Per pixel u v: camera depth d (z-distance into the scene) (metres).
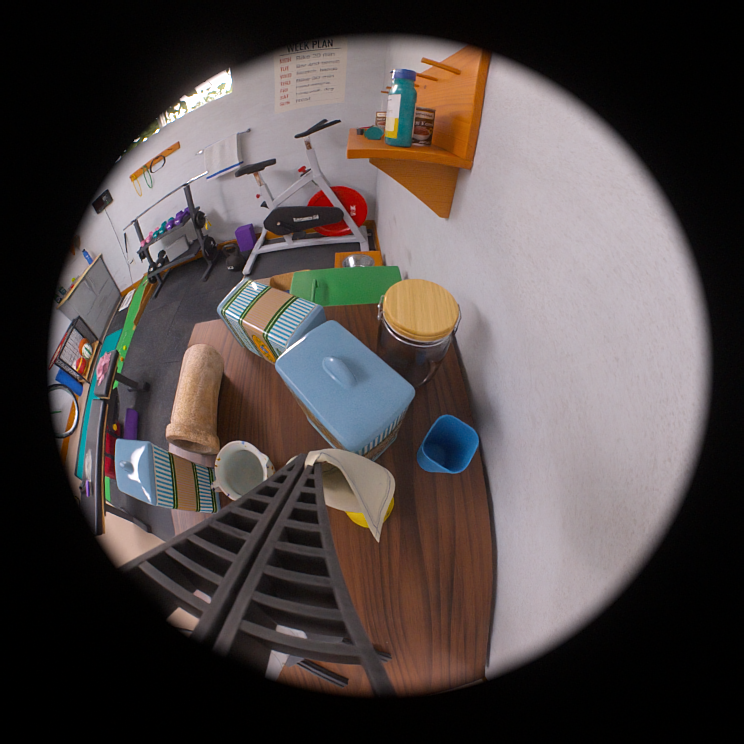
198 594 0.158
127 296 1.527
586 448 0.160
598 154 0.055
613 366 0.130
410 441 0.378
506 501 0.299
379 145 0.291
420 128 0.283
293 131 0.978
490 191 0.271
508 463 0.309
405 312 0.290
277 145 1.059
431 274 0.616
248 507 0.064
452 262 0.471
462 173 0.332
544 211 0.179
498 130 0.173
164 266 1.296
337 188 1.289
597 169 0.069
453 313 0.294
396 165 0.332
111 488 0.574
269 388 0.409
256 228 1.711
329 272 0.825
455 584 0.251
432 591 0.246
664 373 0.064
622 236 0.083
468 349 0.445
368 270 0.837
